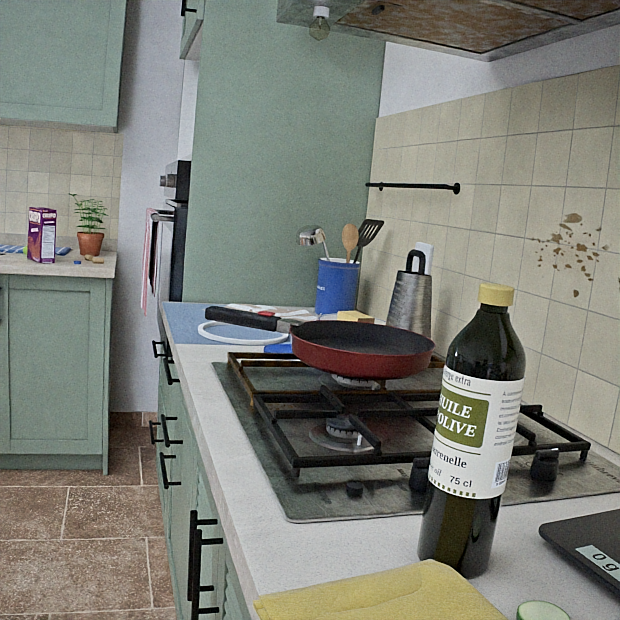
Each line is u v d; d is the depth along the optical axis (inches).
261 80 68.57
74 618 65.48
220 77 67.25
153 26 110.48
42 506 88.72
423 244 59.70
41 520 84.86
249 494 26.93
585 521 25.12
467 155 53.04
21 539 79.40
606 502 28.57
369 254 73.83
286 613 18.32
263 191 71.16
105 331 96.85
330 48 69.99
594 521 25.15
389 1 38.04
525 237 44.86
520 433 33.20
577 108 39.42
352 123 72.50
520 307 45.20
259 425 34.71
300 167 71.81
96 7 95.49
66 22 94.67
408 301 53.13
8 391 94.23
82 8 94.91
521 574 22.13
